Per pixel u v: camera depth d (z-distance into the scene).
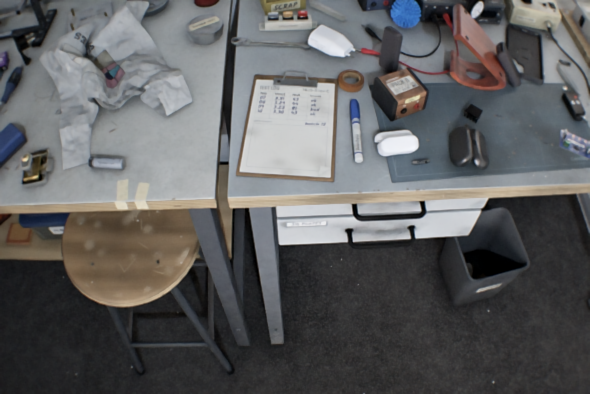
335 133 0.832
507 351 1.480
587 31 0.970
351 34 0.981
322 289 1.620
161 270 0.979
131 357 1.343
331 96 0.877
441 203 0.870
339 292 1.614
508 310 1.561
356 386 1.439
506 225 1.499
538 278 1.622
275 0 1.042
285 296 1.607
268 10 1.008
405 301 1.592
